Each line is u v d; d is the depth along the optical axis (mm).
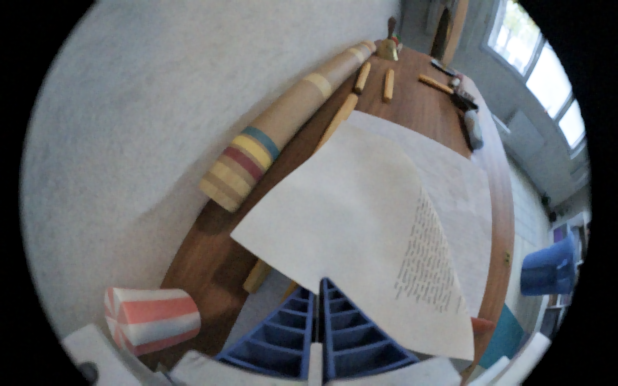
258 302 142
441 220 156
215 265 161
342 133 202
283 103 159
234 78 145
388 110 239
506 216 135
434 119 227
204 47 91
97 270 59
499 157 182
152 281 140
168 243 158
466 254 132
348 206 137
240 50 126
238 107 175
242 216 183
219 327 129
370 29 370
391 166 162
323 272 82
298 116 167
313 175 146
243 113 187
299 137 224
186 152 142
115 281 82
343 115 214
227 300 144
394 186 148
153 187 119
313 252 82
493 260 117
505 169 169
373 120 229
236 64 134
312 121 236
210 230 179
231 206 136
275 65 183
